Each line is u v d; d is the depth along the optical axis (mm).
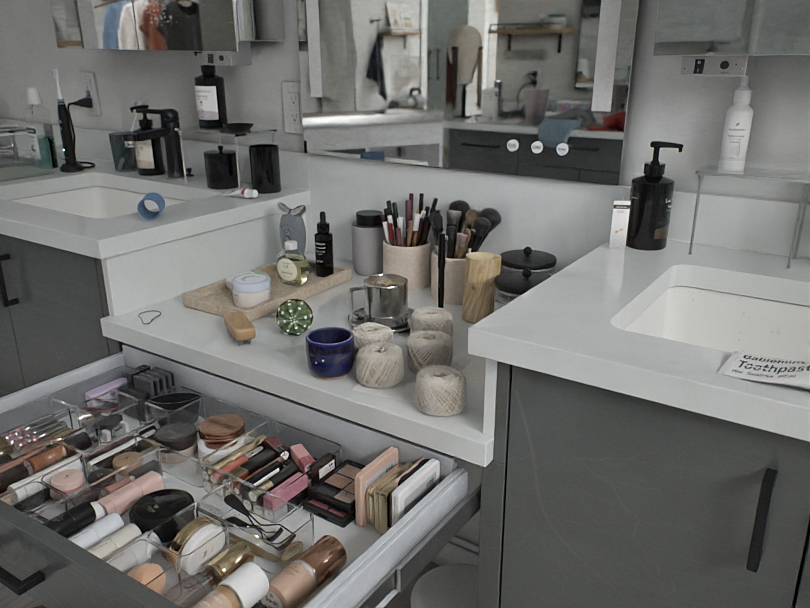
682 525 834
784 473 753
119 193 1935
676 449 811
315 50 1583
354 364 1165
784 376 744
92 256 1317
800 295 1075
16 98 2327
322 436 1112
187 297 1405
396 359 1071
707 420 782
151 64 1933
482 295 1309
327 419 1094
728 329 1146
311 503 1010
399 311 1295
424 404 1000
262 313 1359
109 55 2017
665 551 855
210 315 1376
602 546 902
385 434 1039
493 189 1455
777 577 789
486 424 950
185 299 1410
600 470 873
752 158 1191
